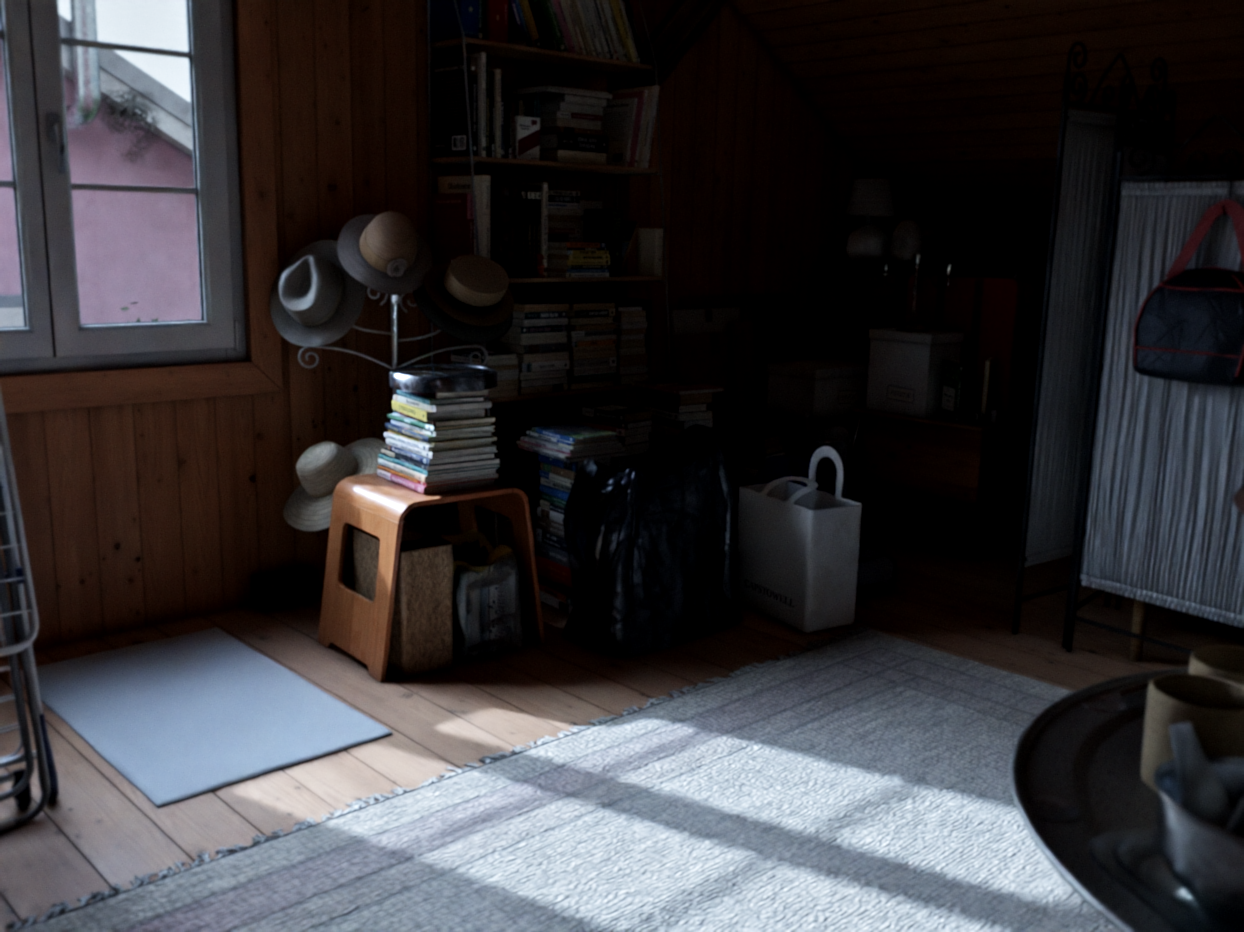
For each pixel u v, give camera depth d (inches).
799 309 197.63
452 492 118.81
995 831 89.01
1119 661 126.06
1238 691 51.43
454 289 130.03
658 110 158.04
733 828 88.60
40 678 114.53
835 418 176.63
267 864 82.26
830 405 176.13
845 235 202.78
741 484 162.64
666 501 126.21
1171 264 115.41
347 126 136.74
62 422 120.73
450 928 75.24
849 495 163.71
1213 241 111.79
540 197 147.36
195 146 126.33
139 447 126.49
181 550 131.54
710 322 181.08
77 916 75.66
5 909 76.68
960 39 160.82
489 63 138.64
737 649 127.19
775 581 136.43
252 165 129.11
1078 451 135.37
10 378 116.07
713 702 112.16
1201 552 115.81
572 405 167.07
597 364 153.11
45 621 122.82
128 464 126.00
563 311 148.05
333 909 77.04
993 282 167.97
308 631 129.84
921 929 76.24
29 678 88.35
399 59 139.85
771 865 83.55
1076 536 127.14
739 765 99.07
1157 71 150.29
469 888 79.83
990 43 158.95
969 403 173.04
